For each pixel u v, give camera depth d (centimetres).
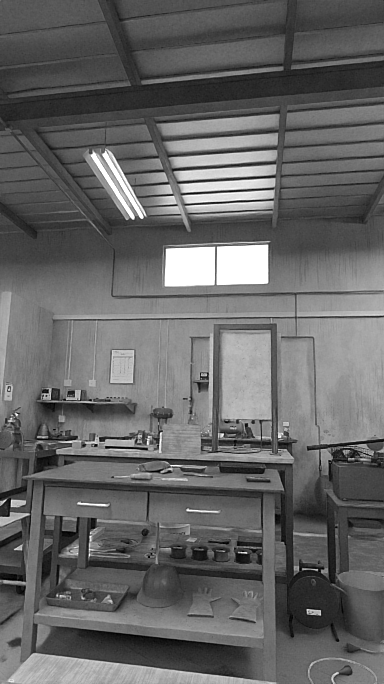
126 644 207.2
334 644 211.5
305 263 535.9
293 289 532.8
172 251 572.9
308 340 519.5
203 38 288.2
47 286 587.1
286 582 245.0
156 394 538.0
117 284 571.3
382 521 464.2
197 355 538.0
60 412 554.0
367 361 504.6
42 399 526.3
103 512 196.1
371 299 515.8
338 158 419.1
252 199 503.4
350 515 253.3
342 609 245.3
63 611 196.6
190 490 191.7
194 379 533.5
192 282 561.2
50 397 525.1
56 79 327.1
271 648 175.6
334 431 497.4
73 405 552.8
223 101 301.0
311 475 493.4
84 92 321.4
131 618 191.5
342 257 529.8
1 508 238.5
